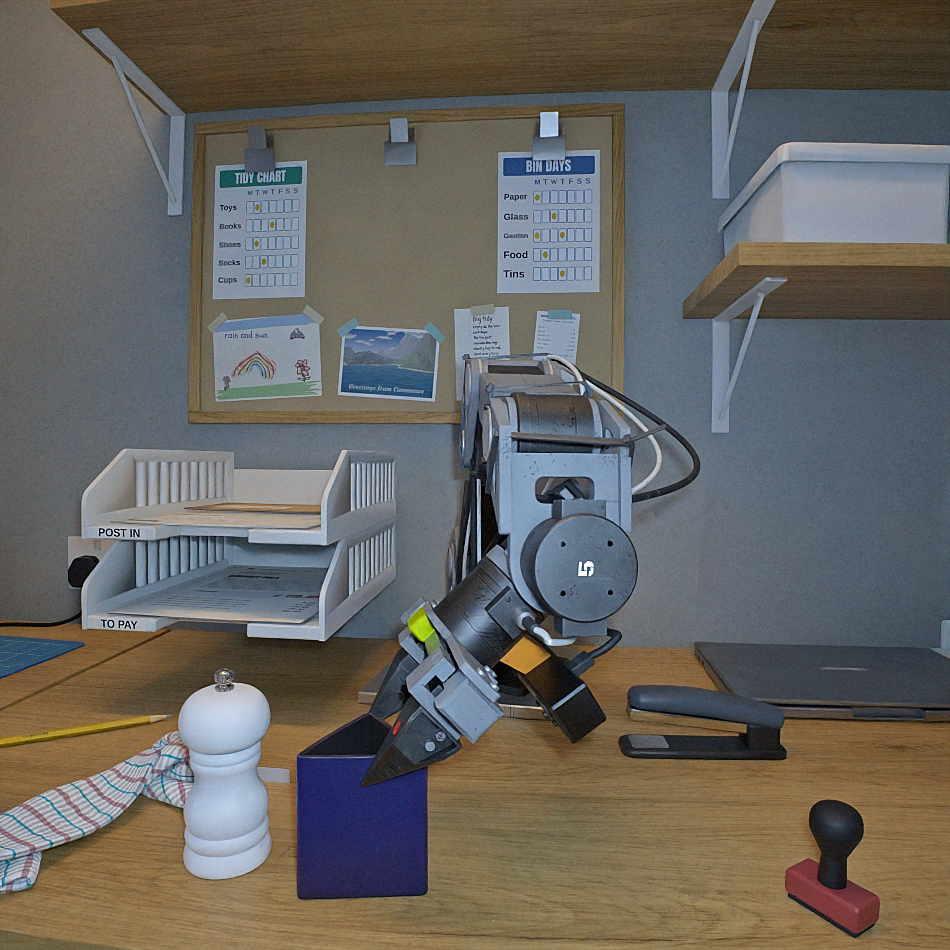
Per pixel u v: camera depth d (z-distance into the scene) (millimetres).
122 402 1012
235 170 975
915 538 903
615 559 338
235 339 979
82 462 1020
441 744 360
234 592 753
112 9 744
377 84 919
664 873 404
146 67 866
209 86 918
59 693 700
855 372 907
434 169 947
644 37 803
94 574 645
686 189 925
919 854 415
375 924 356
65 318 1019
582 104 919
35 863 382
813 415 914
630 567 338
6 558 1036
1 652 831
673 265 929
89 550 1012
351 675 788
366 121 949
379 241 956
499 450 377
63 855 408
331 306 965
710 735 617
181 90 926
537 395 422
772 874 400
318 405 969
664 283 931
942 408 896
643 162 930
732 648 835
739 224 822
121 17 759
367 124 952
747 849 428
